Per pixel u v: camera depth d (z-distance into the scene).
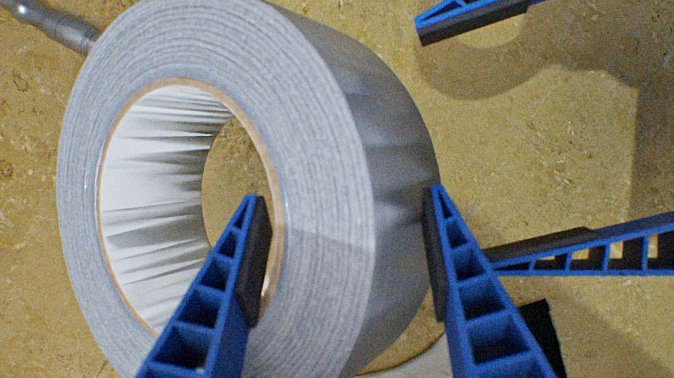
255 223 0.119
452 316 0.097
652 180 0.463
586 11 0.472
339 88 0.108
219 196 0.431
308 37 0.113
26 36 0.429
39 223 0.417
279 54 0.116
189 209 0.193
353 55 0.129
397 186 0.117
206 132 0.184
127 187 0.168
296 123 0.115
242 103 0.123
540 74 0.463
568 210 0.454
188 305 0.101
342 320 0.113
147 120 0.158
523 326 0.089
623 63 0.471
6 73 0.425
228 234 0.116
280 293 0.122
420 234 0.130
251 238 0.115
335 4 0.453
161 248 0.178
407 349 0.433
